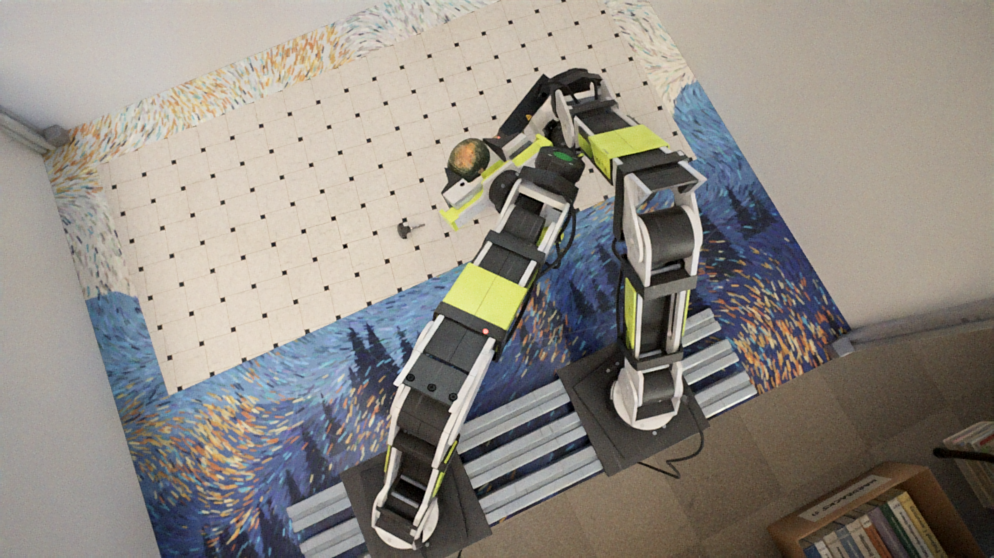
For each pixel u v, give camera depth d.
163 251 1.005
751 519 1.659
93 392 0.908
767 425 1.719
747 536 1.648
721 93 1.011
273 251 1.001
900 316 0.833
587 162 1.028
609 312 0.967
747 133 0.990
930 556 1.485
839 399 1.732
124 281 0.997
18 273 0.863
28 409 0.769
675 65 1.074
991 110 0.586
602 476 1.694
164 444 0.932
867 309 0.894
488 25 1.098
